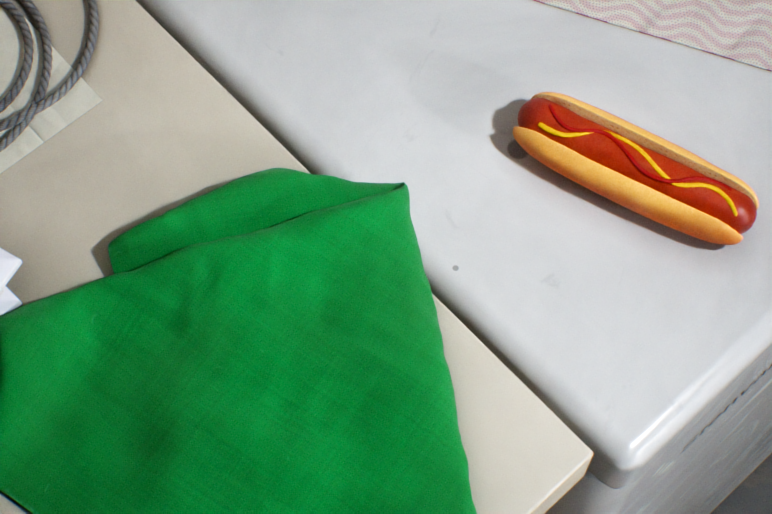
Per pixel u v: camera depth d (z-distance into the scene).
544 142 0.936
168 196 0.915
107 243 0.901
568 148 0.933
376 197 0.885
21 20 0.956
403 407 0.847
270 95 0.980
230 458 0.837
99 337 0.870
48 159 0.923
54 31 0.960
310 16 1.004
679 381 0.906
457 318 0.887
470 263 0.934
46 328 0.851
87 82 0.945
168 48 0.957
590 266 0.935
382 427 0.844
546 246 0.940
